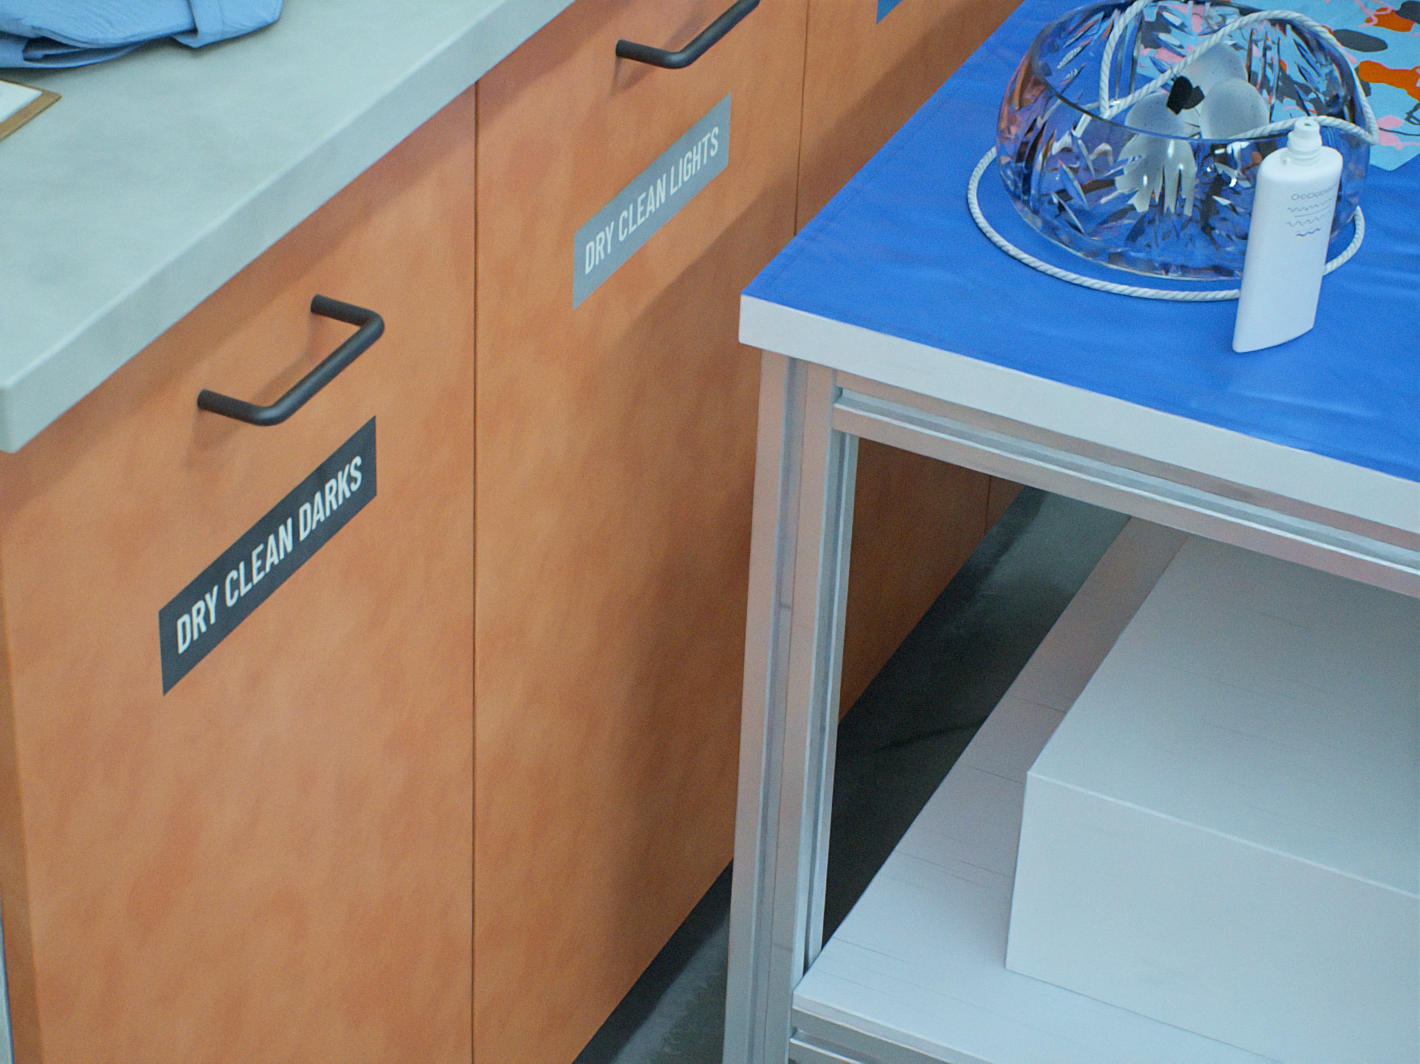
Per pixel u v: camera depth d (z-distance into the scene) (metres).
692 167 2.141
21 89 1.695
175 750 1.755
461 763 2.078
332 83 1.722
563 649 2.170
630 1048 2.569
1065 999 2.276
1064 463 1.987
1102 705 2.268
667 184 2.114
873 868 2.746
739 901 2.254
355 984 2.029
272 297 1.716
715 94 2.143
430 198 1.838
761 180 2.249
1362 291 2.036
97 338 1.542
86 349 1.536
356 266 1.785
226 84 1.717
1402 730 2.258
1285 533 1.940
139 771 1.728
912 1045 2.250
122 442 1.626
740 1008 2.301
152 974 1.799
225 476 1.723
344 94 1.713
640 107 2.047
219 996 1.876
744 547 2.409
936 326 1.986
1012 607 3.038
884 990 2.277
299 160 1.661
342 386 1.808
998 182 2.126
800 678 2.141
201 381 1.676
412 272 1.843
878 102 2.403
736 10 2.033
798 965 2.271
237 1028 1.906
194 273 1.601
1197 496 1.964
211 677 1.768
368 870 2.002
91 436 1.600
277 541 1.790
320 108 1.701
